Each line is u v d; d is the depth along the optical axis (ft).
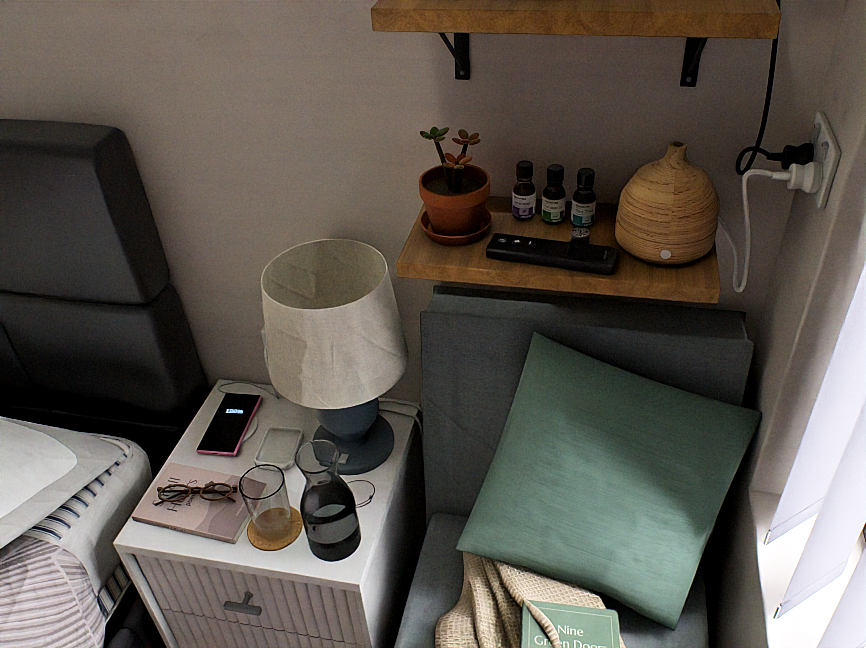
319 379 3.735
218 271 4.510
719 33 2.511
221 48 3.629
